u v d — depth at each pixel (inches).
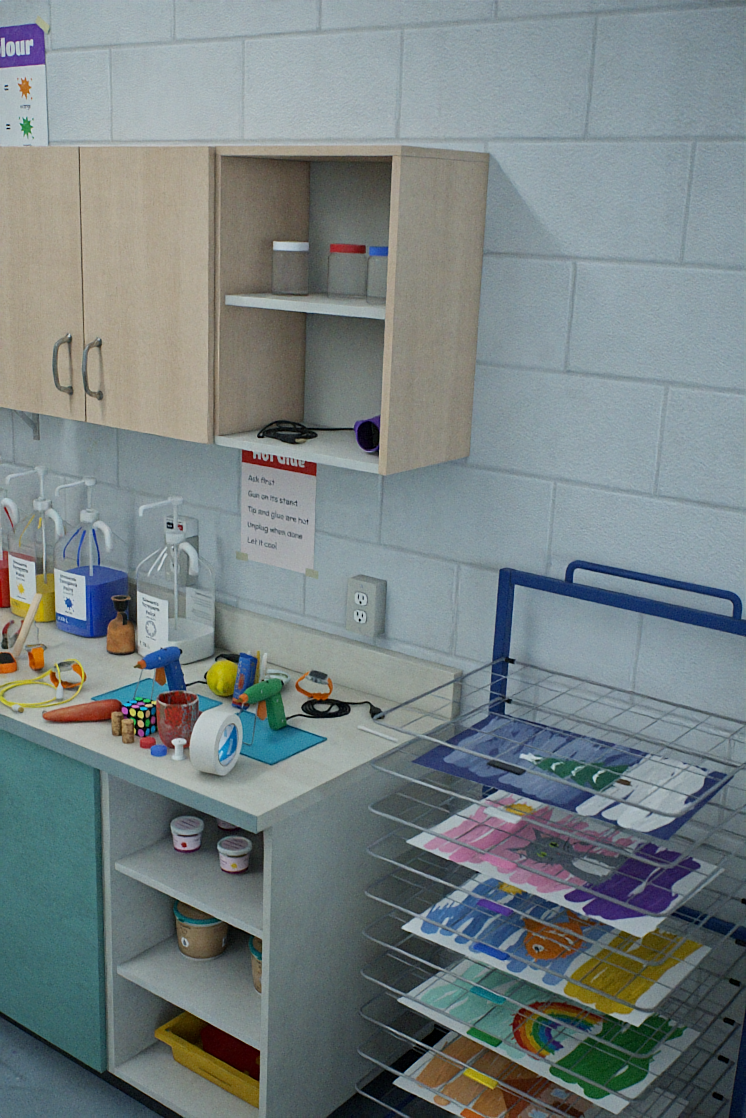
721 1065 98.98
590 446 94.21
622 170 88.08
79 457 129.57
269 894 91.64
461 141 95.36
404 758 101.65
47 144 122.24
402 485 105.50
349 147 88.35
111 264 104.03
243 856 101.27
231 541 119.00
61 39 118.21
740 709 91.49
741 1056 94.34
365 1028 106.18
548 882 85.84
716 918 93.68
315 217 104.34
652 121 86.06
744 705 91.24
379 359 103.54
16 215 109.81
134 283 102.90
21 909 110.46
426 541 105.25
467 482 101.52
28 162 107.42
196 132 110.72
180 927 106.35
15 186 109.07
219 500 118.80
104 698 107.95
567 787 84.68
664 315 88.52
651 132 86.27
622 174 88.15
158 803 105.41
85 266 105.96
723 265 85.36
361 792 97.87
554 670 100.40
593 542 95.81
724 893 91.78
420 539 105.58
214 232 97.43
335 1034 102.67
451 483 102.47
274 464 113.56
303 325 107.03
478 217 94.59
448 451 98.32
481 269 96.39
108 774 100.11
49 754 102.98
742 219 83.84
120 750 98.09
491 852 89.61
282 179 101.25
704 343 87.22
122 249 102.89
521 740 91.95
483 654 104.24
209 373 100.28
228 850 100.22
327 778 94.37
